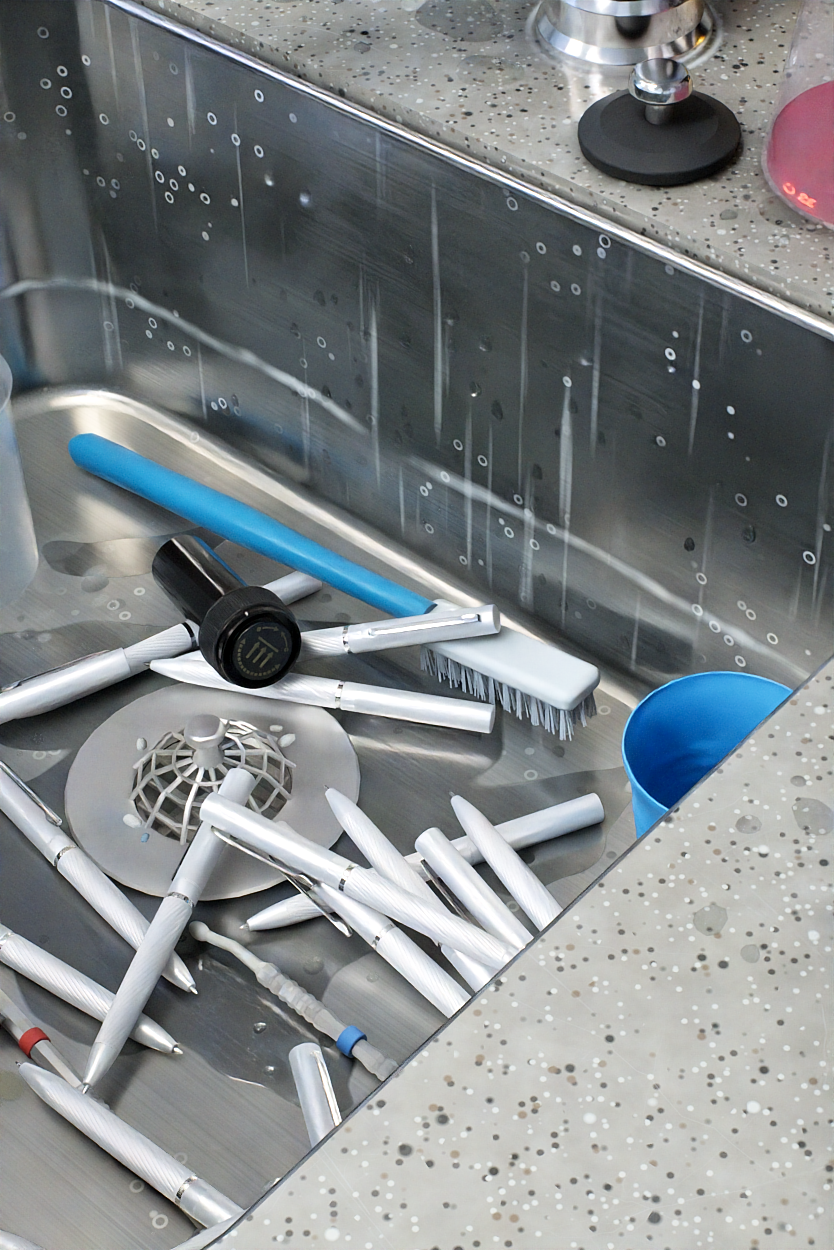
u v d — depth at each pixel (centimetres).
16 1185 73.9
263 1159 74.2
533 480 85.8
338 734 86.9
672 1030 52.1
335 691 87.1
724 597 81.8
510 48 82.7
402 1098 51.1
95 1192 73.6
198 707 88.1
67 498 97.8
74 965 80.1
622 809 84.3
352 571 90.1
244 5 85.6
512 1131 50.4
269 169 86.8
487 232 80.3
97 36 89.9
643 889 55.1
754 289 73.0
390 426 90.1
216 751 84.0
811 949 53.6
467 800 84.9
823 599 78.4
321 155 84.3
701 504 80.1
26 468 99.3
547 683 84.5
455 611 86.3
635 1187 49.3
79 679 87.2
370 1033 77.6
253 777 83.1
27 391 101.9
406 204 82.5
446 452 88.5
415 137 80.1
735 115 79.1
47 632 92.0
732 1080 51.1
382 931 78.5
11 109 93.3
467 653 86.5
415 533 92.8
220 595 86.8
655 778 79.0
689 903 54.7
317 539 95.4
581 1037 52.1
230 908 81.6
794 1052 51.6
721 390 76.4
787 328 72.9
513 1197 49.2
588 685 84.6
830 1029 52.0
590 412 81.5
